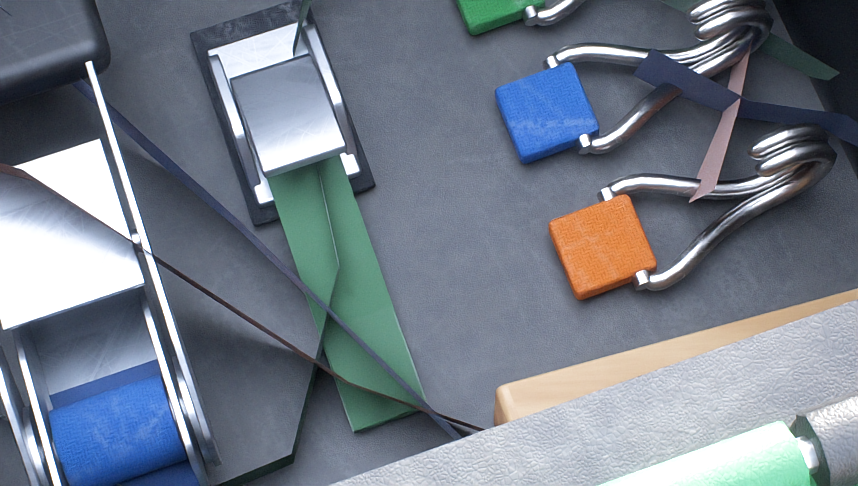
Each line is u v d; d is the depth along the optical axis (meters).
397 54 0.631
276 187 0.601
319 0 0.639
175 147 0.619
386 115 0.622
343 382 0.581
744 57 0.612
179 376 0.549
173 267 0.603
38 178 0.565
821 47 0.620
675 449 0.228
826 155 0.576
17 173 0.555
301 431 0.581
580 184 0.613
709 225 0.598
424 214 0.609
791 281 0.599
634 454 0.227
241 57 0.621
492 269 0.602
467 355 0.591
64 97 0.626
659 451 0.227
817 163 0.586
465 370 0.589
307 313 0.596
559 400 0.552
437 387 0.587
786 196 0.598
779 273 0.600
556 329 0.594
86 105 0.625
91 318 0.592
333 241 0.594
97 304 0.594
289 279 0.601
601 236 0.593
